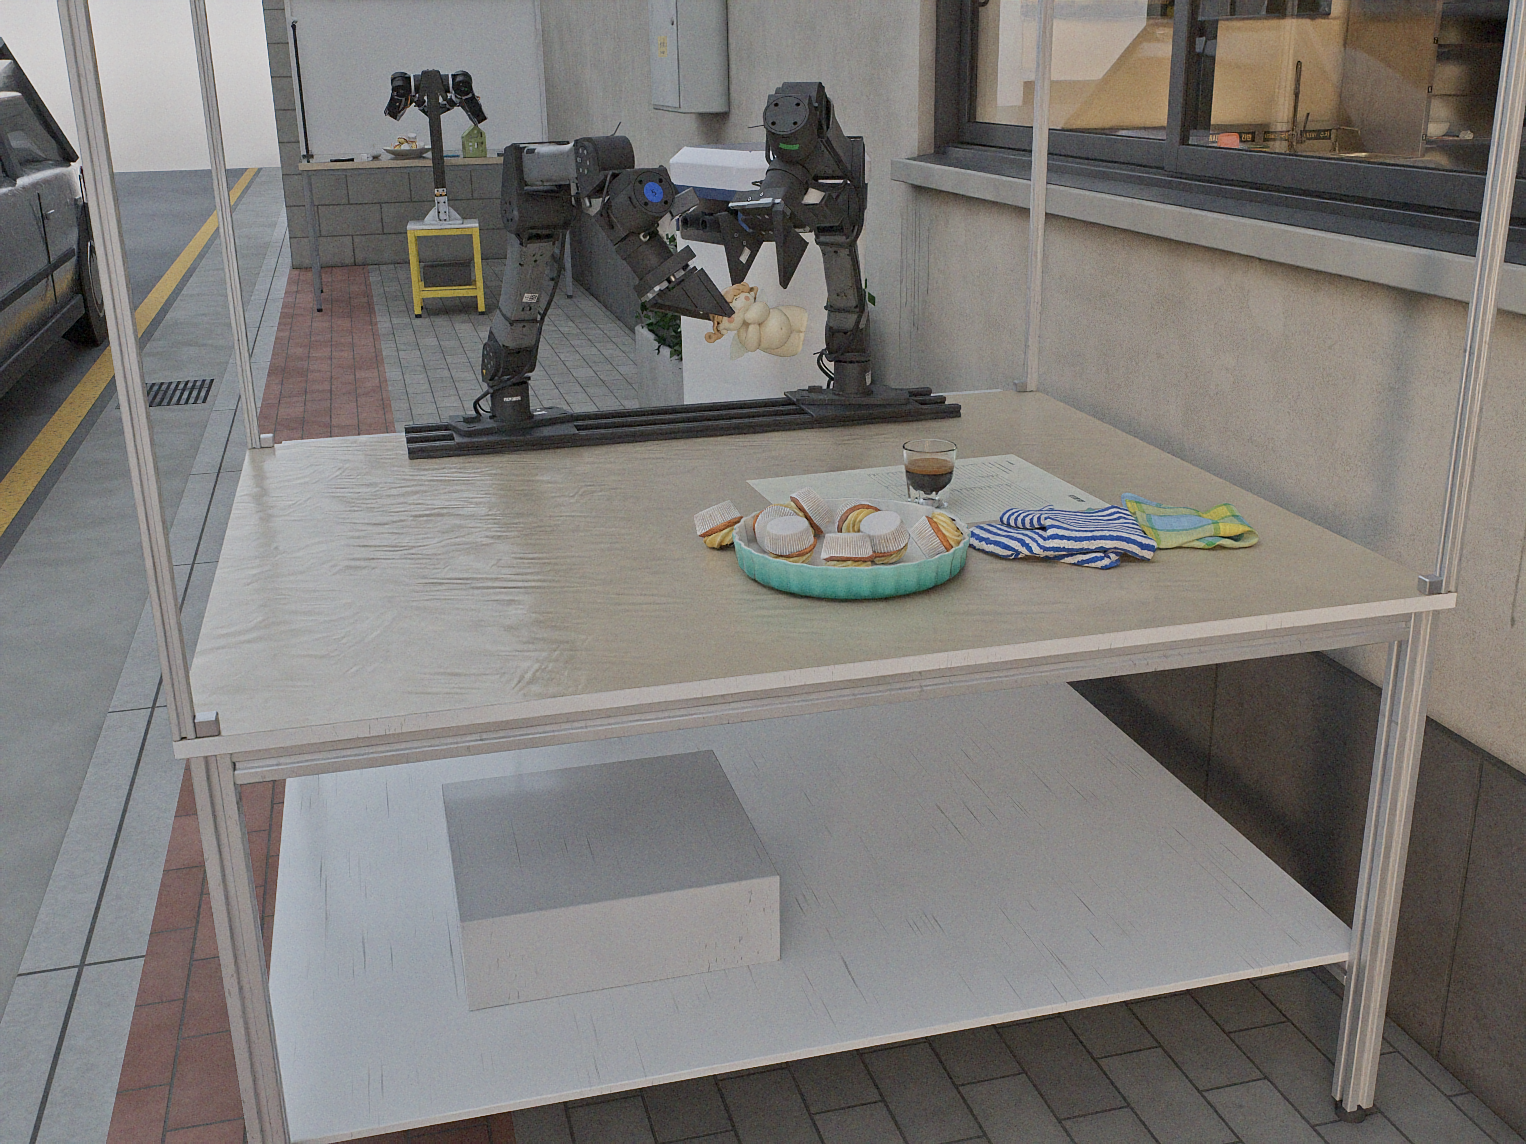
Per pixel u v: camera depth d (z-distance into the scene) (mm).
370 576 1783
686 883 1813
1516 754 1842
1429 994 2024
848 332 2452
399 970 1858
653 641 1572
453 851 1895
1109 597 1677
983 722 2519
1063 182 2822
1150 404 2620
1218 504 2012
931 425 2461
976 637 1569
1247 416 2334
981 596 1686
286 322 7900
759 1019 1753
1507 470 1809
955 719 2532
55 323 6338
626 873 1837
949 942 1898
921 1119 1929
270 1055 1489
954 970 1840
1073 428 2427
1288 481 2246
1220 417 2408
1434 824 1980
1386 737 1756
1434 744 1964
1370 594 1674
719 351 3311
